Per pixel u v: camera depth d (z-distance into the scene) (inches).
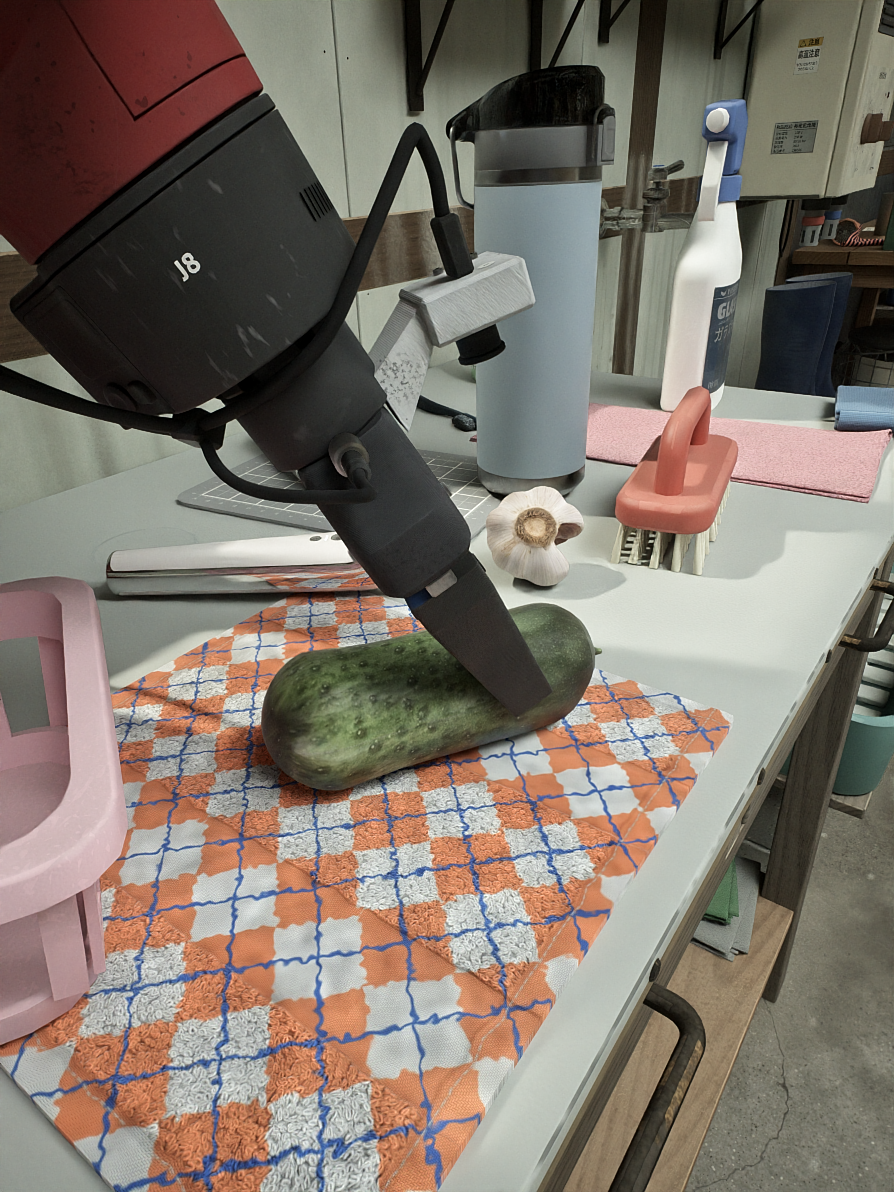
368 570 9.89
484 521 21.58
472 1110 8.28
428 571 9.81
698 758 12.86
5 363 22.89
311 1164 7.90
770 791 43.79
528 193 18.74
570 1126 8.55
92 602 11.98
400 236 34.46
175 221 7.99
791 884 39.27
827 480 23.26
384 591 10.06
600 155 18.61
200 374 8.88
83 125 7.44
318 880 10.93
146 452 27.24
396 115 32.59
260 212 8.33
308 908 10.53
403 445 9.85
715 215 26.70
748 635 16.33
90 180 7.71
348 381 9.89
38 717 14.68
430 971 9.66
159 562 17.97
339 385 9.82
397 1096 8.42
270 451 10.33
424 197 35.18
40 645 12.68
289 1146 8.05
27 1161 8.20
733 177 27.08
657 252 55.98
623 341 55.11
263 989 9.54
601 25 42.52
